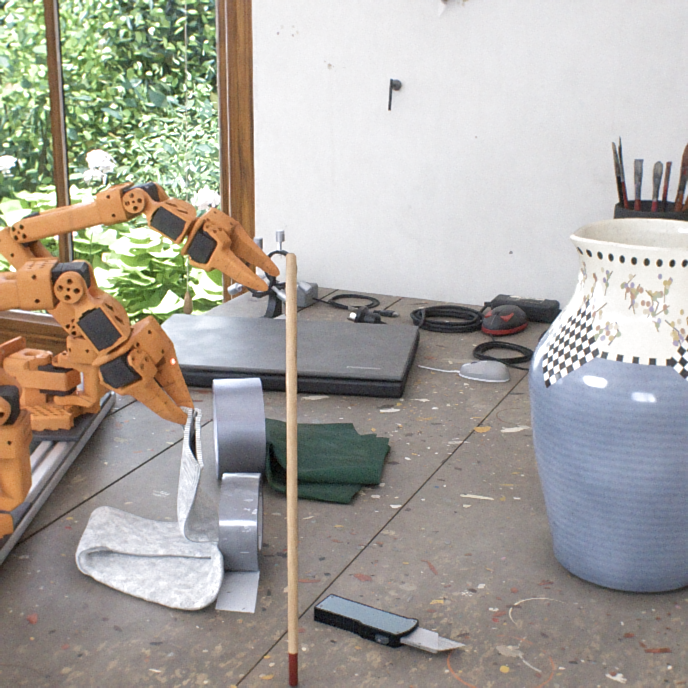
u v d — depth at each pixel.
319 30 2.019
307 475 1.247
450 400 1.530
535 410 1.045
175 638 0.969
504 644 0.964
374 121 2.024
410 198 2.036
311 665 0.932
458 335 1.815
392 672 0.923
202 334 1.696
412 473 1.300
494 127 1.943
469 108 1.951
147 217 1.236
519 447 1.376
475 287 2.031
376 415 1.474
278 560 1.101
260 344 1.651
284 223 2.144
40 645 0.957
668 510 0.994
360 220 2.084
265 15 2.051
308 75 2.049
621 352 0.973
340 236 2.107
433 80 1.963
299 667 0.929
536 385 1.034
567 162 1.910
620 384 0.966
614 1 1.814
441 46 1.942
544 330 1.845
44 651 0.948
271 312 1.871
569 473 1.017
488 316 1.821
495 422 1.454
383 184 2.049
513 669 0.929
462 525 1.176
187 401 1.071
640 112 1.842
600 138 1.878
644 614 1.012
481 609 1.018
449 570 1.085
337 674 0.920
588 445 0.992
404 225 2.053
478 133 1.957
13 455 1.042
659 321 0.971
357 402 1.520
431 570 1.085
